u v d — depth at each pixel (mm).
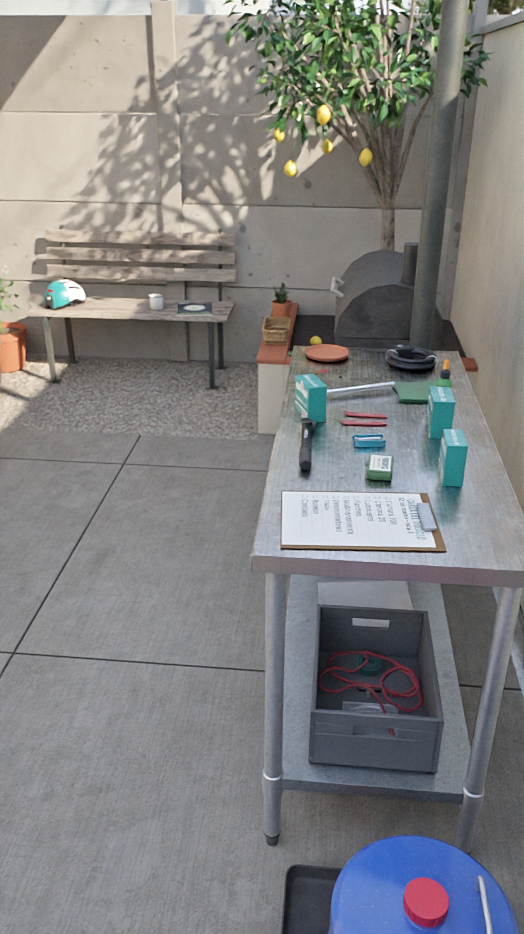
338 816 1944
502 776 2058
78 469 3659
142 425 4134
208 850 1856
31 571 2901
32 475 3601
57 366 4981
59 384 4691
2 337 4705
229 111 4364
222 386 4673
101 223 4728
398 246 4615
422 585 2429
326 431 1941
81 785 2025
